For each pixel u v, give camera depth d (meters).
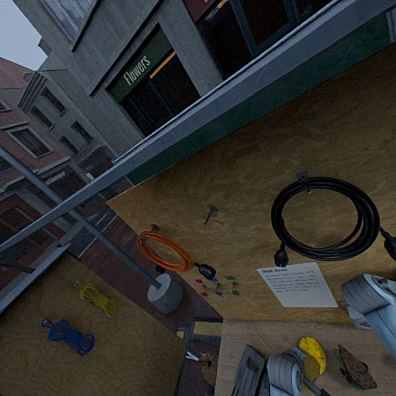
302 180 0.384
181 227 0.666
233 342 0.934
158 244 0.771
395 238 0.399
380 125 0.344
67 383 0.964
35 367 0.894
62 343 0.997
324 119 0.360
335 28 0.093
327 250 0.461
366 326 0.640
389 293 0.392
